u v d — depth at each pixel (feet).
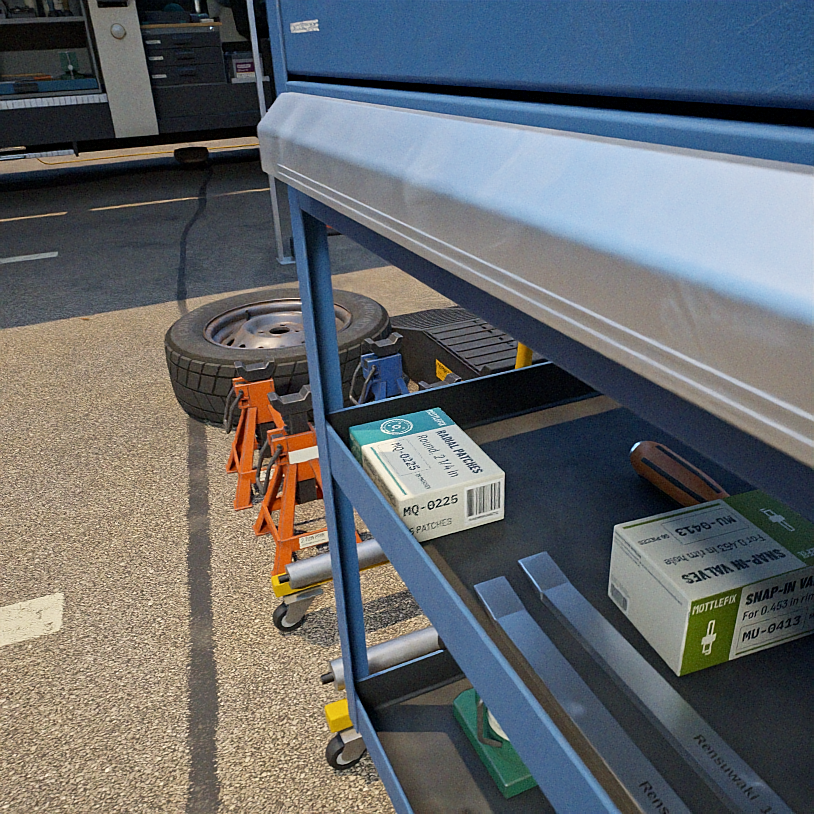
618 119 0.709
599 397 2.606
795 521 1.585
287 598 3.664
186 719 3.335
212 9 20.341
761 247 0.495
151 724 3.319
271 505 4.536
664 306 0.561
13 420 6.190
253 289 9.224
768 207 0.508
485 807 2.432
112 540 4.592
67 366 7.216
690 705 1.408
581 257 0.644
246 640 3.762
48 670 3.642
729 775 1.246
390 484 1.885
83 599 4.106
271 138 1.565
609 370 0.807
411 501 1.837
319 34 1.478
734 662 1.497
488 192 0.788
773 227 0.497
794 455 0.479
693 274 0.529
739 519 1.600
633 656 1.491
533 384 2.502
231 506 4.871
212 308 6.682
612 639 1.535
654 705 1.382
